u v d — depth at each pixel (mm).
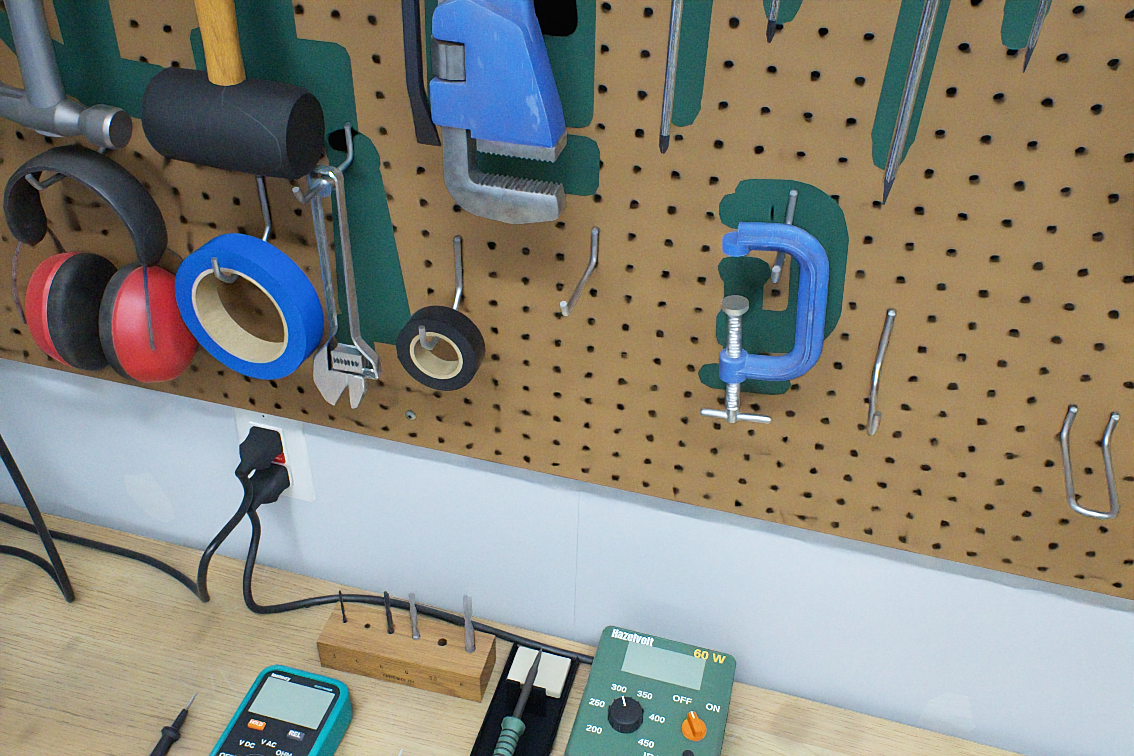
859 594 890
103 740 916
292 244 795
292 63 699
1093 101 575
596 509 917
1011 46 569
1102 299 643
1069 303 677
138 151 782
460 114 609
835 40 592
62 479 1115
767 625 947
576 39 634
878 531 807
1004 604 851
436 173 720
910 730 939
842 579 885
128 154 786
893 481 774
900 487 775
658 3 607
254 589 1048
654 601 970
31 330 814
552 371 800
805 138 632
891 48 586
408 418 874
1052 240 629
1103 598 819
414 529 1004
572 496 913
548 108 597
